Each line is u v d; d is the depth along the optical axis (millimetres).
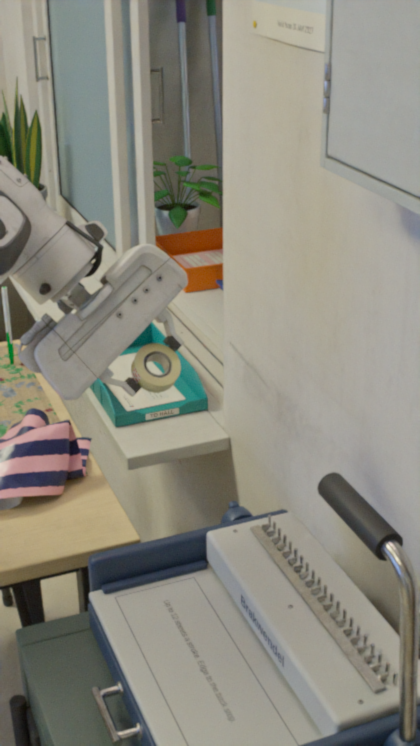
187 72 2811
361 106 900
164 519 2091
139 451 1569
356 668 937
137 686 988
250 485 1562
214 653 1031
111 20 1989
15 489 1308
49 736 1019
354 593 1045
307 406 1306
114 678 1053
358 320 1132
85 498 1347
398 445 1094
